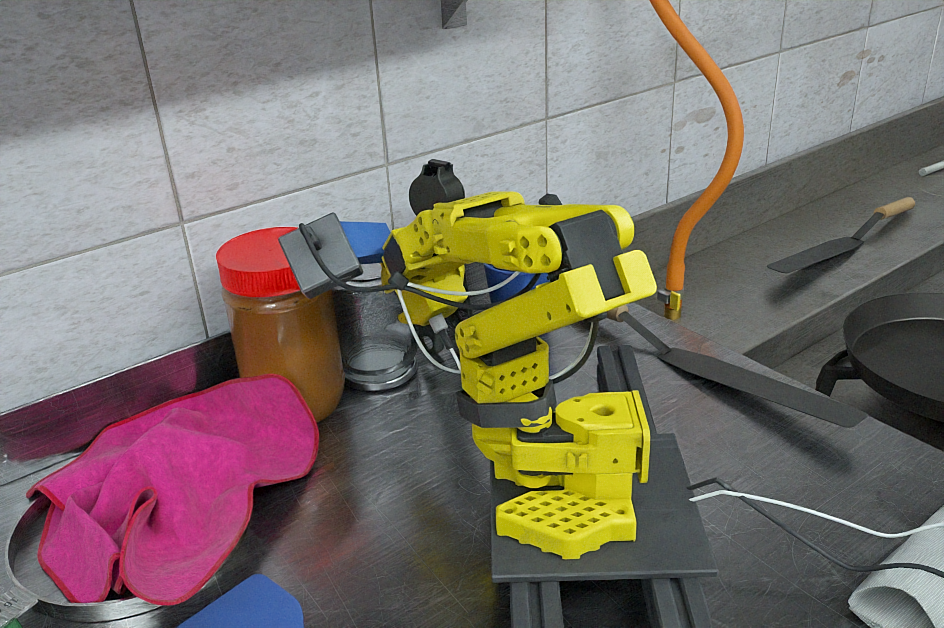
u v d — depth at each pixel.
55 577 0.592
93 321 0.706
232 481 0.655
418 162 0.843
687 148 1.085
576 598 0.558
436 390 0.771
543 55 0.889
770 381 0.735
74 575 0.587
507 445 0.587
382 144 0.811
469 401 0.565
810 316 0.975
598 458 0.542
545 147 0.938
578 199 0.999
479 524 0.621
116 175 0.674
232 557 0.604
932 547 0.548
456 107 0.847
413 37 0.789
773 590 0.556
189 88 0.684
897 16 1.265
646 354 0.806
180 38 0.666
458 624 0.544
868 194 1.263
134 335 0.731
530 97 0.899
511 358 0.549
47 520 0.643
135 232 0.700
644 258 0.444
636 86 0.989
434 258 0.581
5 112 0.612
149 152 0.683
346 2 0.738
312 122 0.759
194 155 0.706
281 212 0.773
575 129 0.955
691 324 0.967
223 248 0.694
